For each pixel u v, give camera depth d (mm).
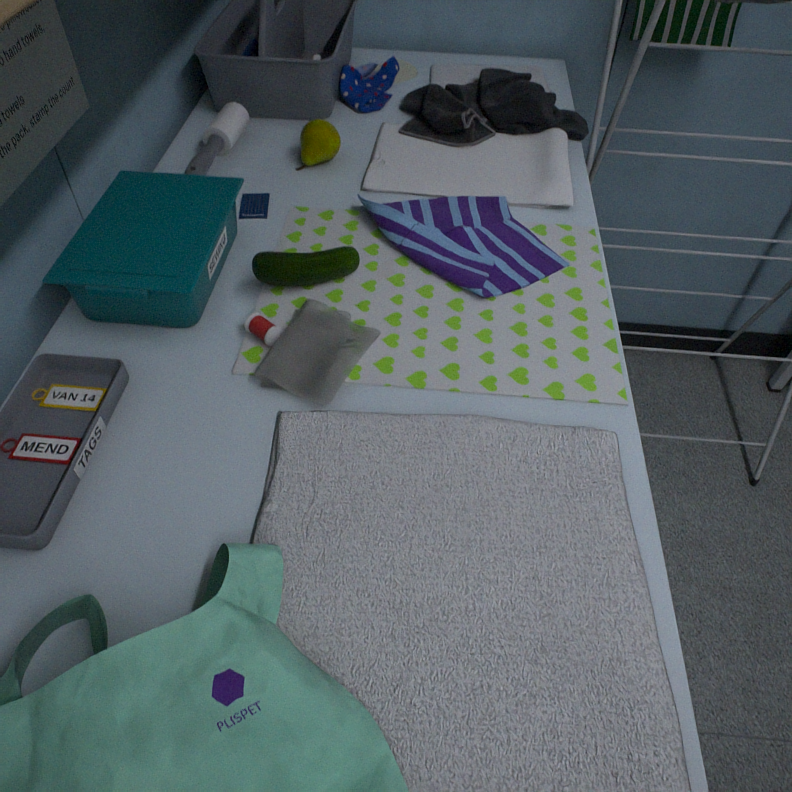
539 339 837
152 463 703
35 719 454
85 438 687
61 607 550
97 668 466
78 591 606
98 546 637
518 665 559
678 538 1635
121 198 894
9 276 782
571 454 707
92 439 700
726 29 1322
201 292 836
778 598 1533
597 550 632
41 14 792
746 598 1532
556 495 674
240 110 1153
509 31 1424
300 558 622
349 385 783
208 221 864
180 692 473
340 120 1228
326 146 1081
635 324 2017
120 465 701
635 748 516
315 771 493
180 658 483
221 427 737
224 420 744
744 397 1954
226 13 1287
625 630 580
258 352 813
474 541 637
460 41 1449
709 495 1722
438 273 910
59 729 449
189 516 661
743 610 1513
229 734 469
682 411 1914
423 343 829
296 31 1347
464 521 652
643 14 1320
